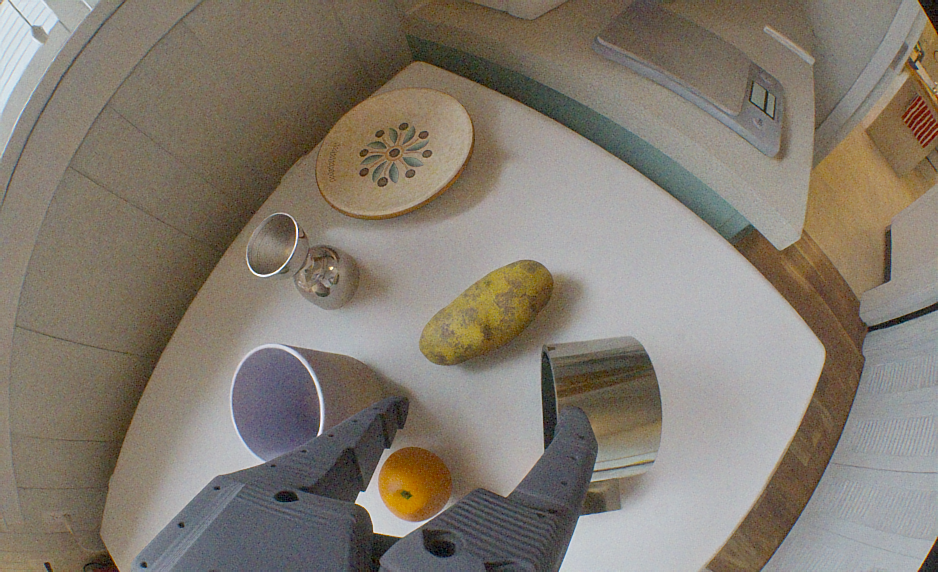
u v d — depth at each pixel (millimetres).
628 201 245
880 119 712
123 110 172
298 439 194
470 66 371
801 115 218
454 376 232
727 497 167
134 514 236
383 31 358
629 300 225
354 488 77
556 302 234
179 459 248
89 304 231
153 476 247
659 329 216
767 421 176
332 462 69
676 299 219
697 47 238
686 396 198
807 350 180
